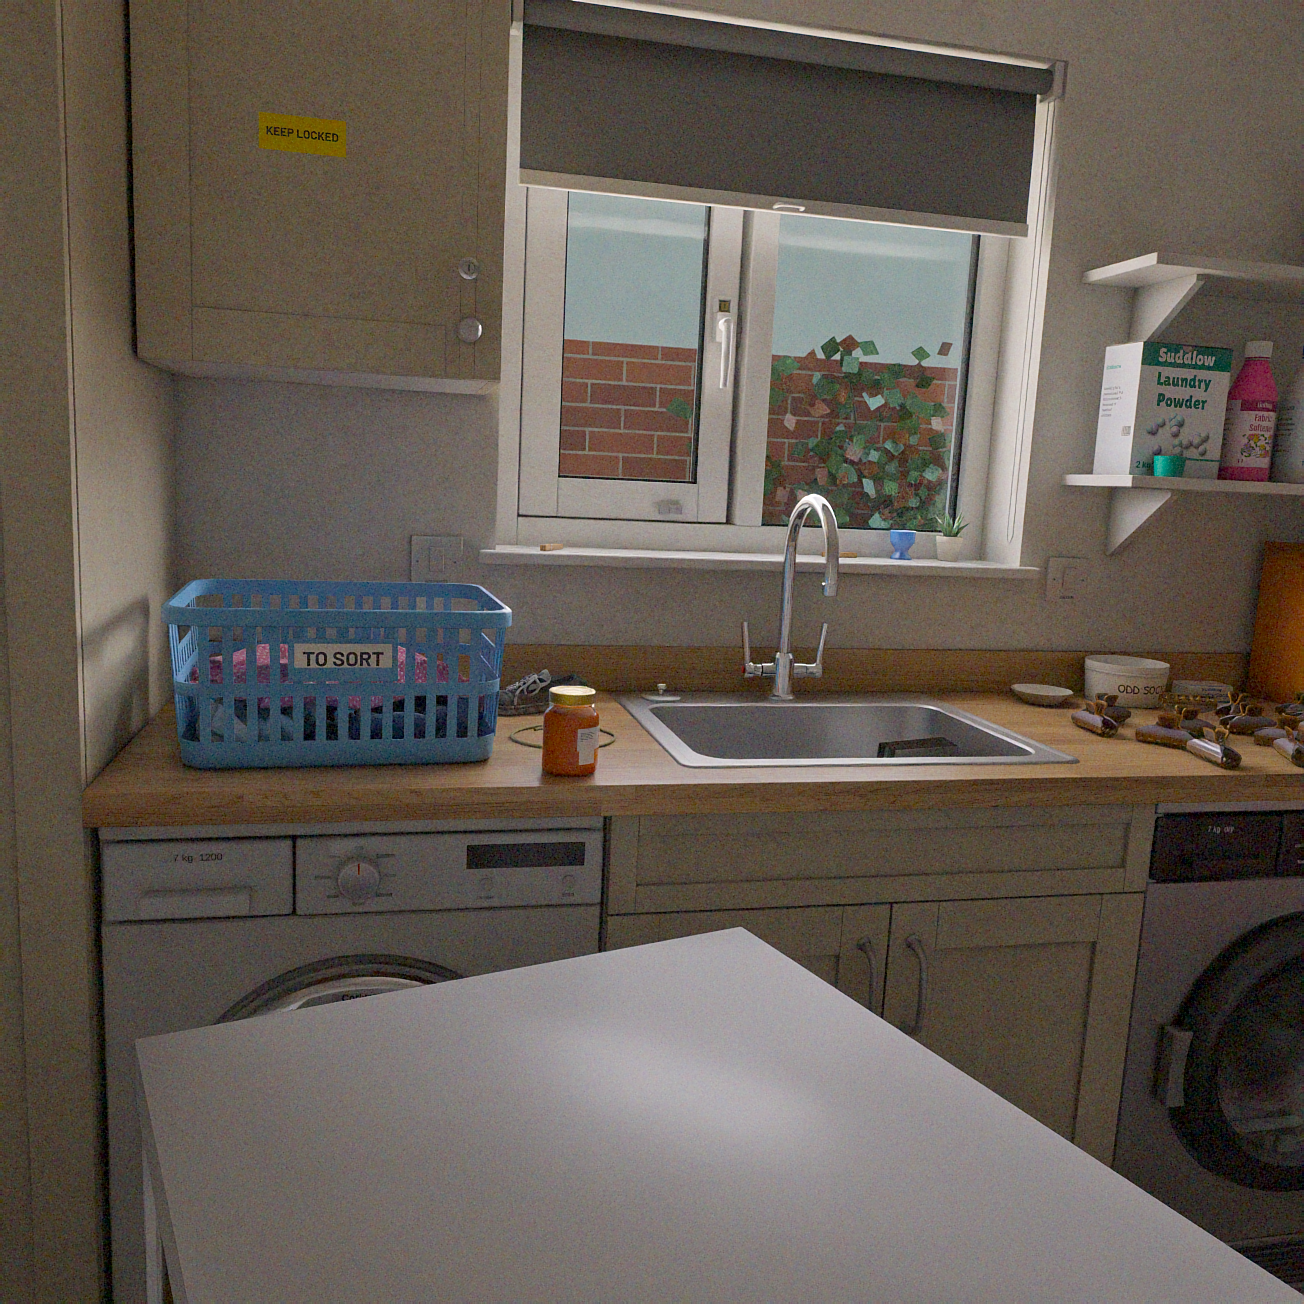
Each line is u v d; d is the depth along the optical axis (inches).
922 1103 34.91
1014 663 84.46
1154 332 80.36
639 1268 27.01
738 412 84.31
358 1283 26.07
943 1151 32.41
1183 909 64.85
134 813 49.23
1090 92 79.30
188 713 57.27
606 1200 29.49
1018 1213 29.77
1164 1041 65.59
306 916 53.76
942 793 58.04
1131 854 63.15
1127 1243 28.77
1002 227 80.96
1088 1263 27.94
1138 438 78.00
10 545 47.11
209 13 55.91
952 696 81.84
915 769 59.73
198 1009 53.23
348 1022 38.28
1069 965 63.81
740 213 81.33
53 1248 52.35
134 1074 53.06
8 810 49.09
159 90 55.83
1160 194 81.76
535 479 81.16
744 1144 32.29
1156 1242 28.86
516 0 70.03
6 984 50.26
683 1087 35.18
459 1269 26.69
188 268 57.42
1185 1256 28.38
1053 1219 29.59
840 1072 36.53
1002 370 86.67
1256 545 88.44
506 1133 32.28
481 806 52.68
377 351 60.11
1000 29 77.11
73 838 49.59
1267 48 81.77
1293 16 81.81
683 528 83.72
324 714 53.95
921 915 60.76
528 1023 38.81
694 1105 34.19
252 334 58.60
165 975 52.63
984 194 80.60
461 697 58.09
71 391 47.06
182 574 71.06
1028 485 83.19
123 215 55.59
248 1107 32.96
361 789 51.30
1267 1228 70.26
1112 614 86.56
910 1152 32.29
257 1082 34.31
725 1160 31.49
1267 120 82.70
